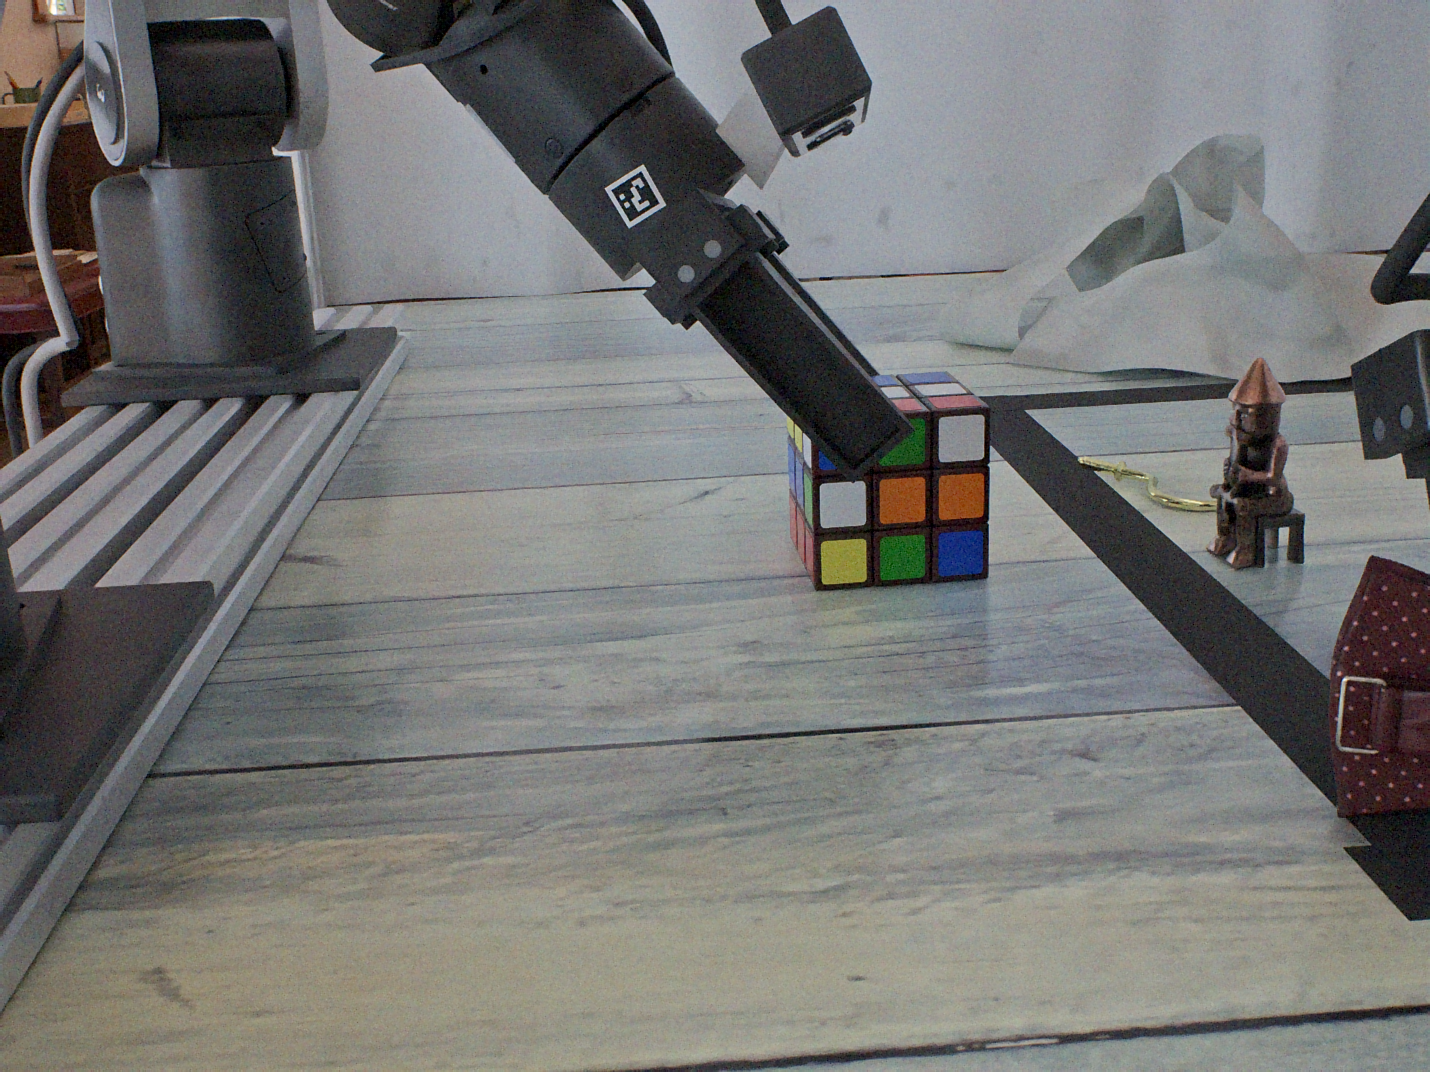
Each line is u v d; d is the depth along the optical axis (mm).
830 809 363
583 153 481
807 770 383
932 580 507
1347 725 345
